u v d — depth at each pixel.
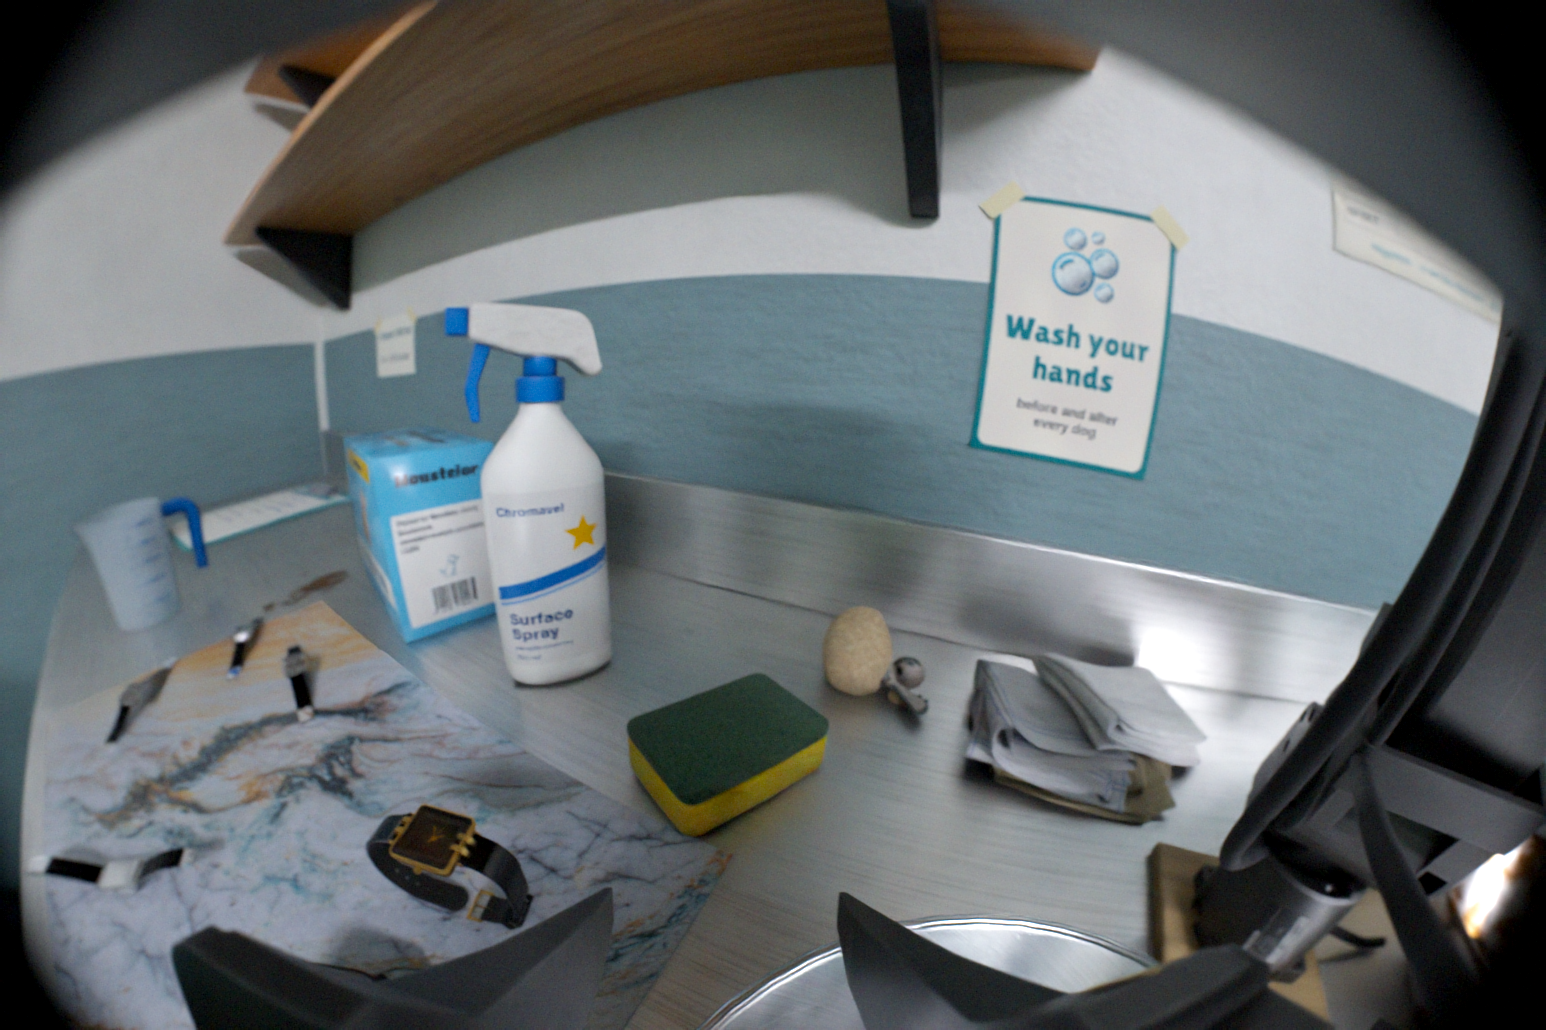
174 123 0.318
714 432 0.456
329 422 0.827
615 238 0.443
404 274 0.600
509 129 0.404
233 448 0.635
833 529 0.413
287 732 0.201
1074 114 0.259
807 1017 0.097
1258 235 0.224
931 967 0.057
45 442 0.272
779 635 0.396
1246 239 0.230
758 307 0.407
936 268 0.341
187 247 0.443
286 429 0.741
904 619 0.408
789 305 0.396
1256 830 0.055
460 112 0.347
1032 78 0.261
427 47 0.233
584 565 0.297
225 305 0.552
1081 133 0.262
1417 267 0.152
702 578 0.481
